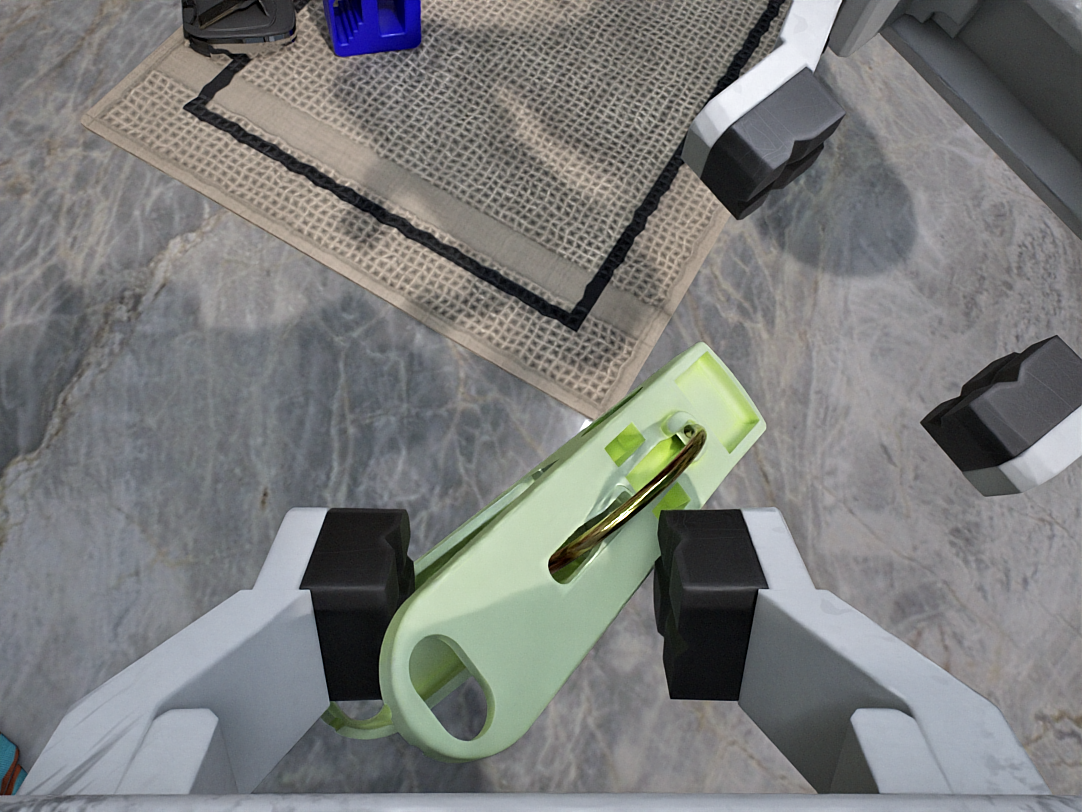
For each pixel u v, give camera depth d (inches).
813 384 16.59
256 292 15.83
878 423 16.44
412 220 16.76
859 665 3.06
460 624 3.45
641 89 18.84
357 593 3.50
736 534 3.81
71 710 2.86
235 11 17.51
